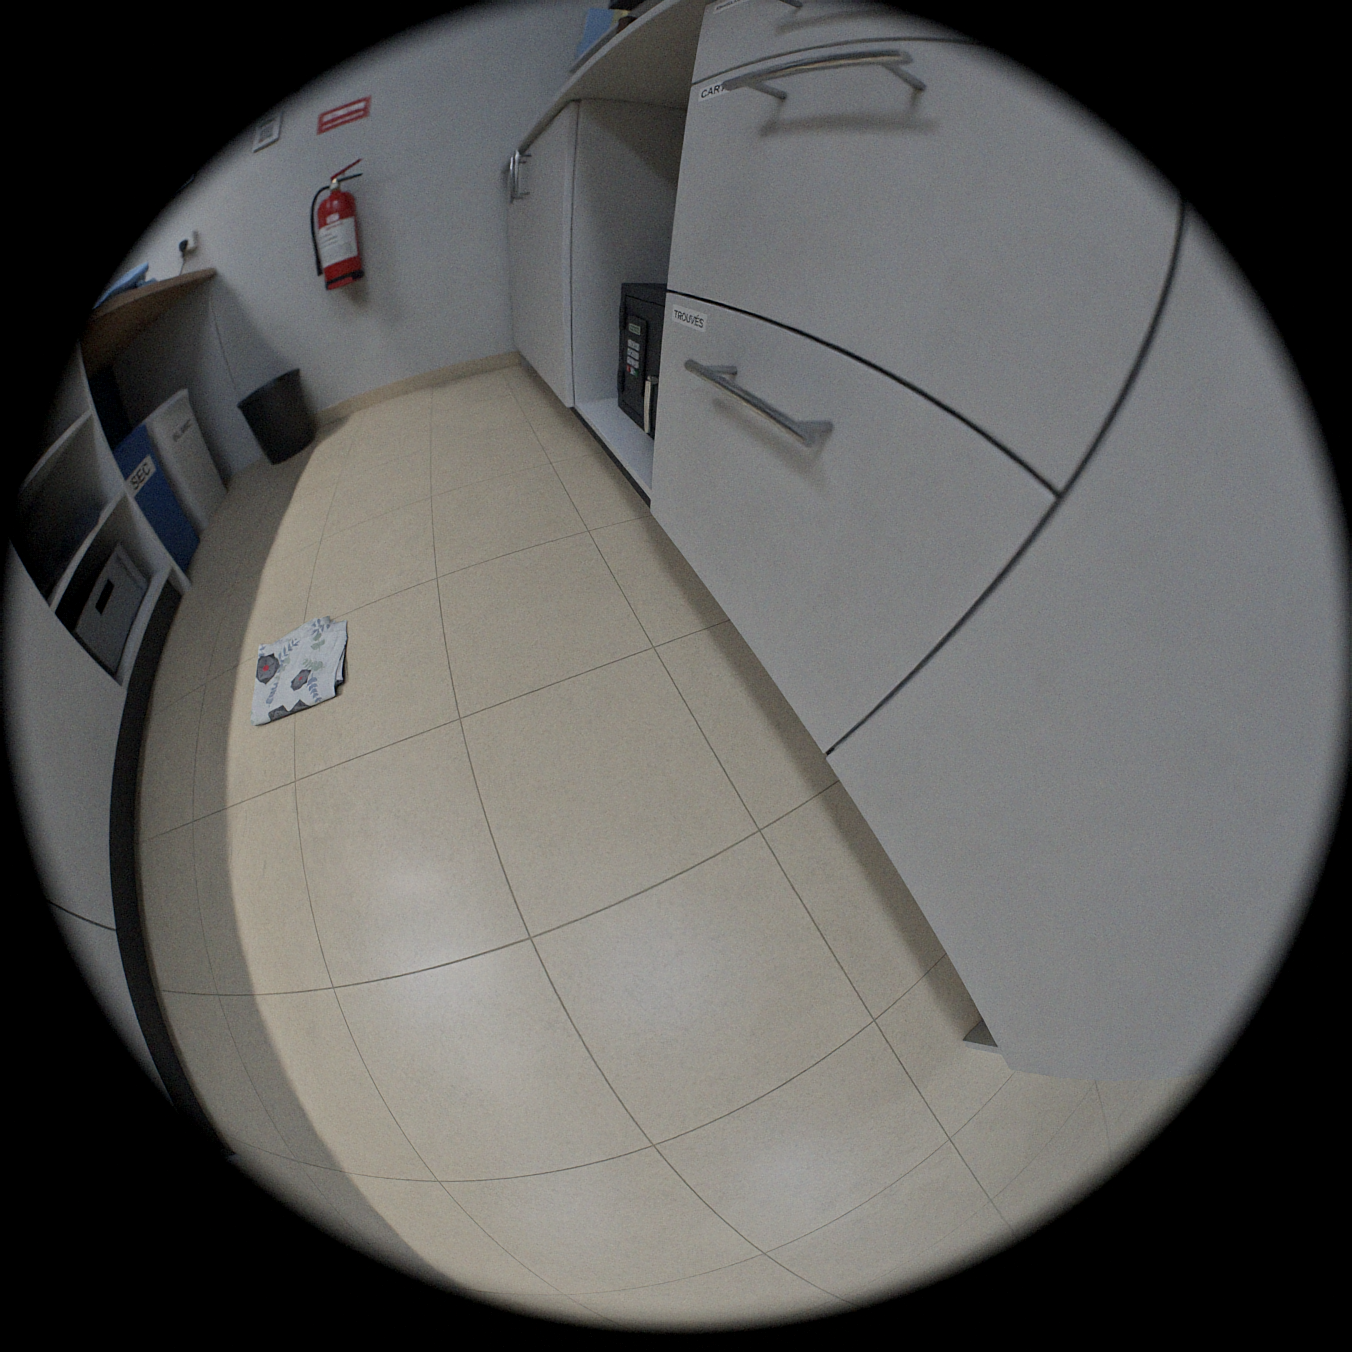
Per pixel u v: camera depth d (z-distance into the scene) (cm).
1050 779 17.4
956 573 20.8
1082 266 5.6
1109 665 12.9
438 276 89.9
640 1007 32.4
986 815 22.6
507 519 74.0
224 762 37.3
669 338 37.9
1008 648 18.8
